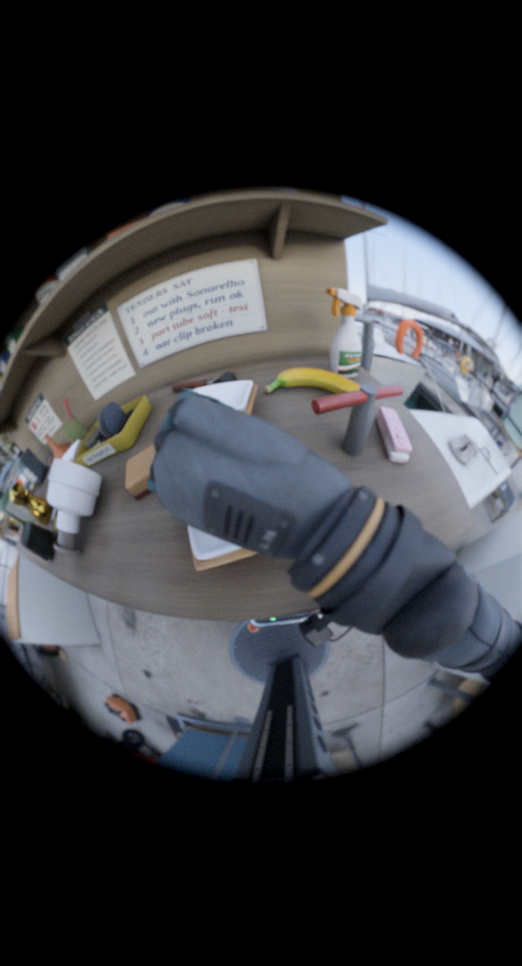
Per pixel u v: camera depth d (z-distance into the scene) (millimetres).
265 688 293
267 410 292
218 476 74
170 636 727
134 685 404
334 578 56
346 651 607
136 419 304
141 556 179
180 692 461
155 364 381
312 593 65
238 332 355
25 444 288
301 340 396
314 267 178
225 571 166
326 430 252
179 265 133
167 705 351
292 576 73
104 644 578
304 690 229
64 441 446
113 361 310
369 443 232
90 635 531
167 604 148
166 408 355
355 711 282
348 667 536
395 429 207
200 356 403
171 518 204
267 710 166
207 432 72
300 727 83
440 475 187
